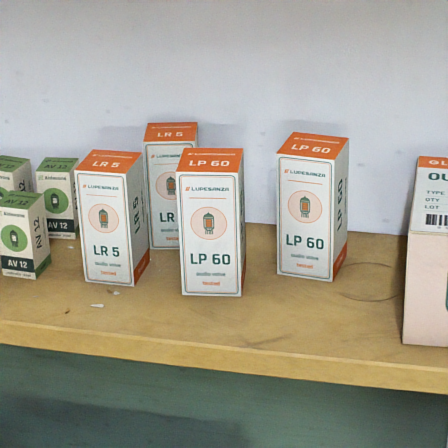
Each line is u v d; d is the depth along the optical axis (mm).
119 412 1084
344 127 890
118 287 849
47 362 1076
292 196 827
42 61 926
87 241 841
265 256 889
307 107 890
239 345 773
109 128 941
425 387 748
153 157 866
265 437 1055
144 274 867
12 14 912
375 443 1028
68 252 903
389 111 875
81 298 836
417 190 782
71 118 945
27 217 838
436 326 755
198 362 782
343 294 832
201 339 781
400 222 917
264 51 876
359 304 818
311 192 820
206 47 886
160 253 897
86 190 820
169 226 894
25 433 1128
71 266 881
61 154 964
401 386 752
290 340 777
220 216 803
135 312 816
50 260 886
